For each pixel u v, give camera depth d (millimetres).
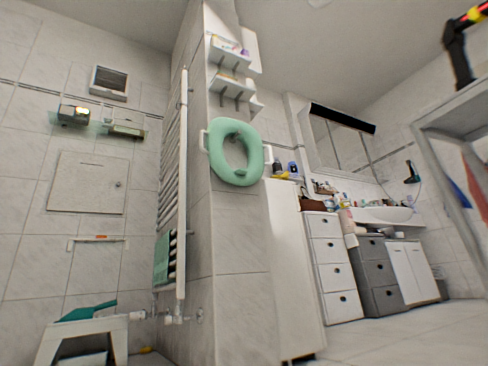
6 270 1254
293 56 2630
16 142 1507
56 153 1589
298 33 2393
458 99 944
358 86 3134
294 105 3020
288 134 2854
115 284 1452
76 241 1447
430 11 2312
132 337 1388
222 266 899
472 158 1194
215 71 1332
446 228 2514
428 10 2302
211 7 1573
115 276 1468
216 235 938
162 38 2312
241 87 1240
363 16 2297
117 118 1840
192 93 1485
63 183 1524
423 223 2657
